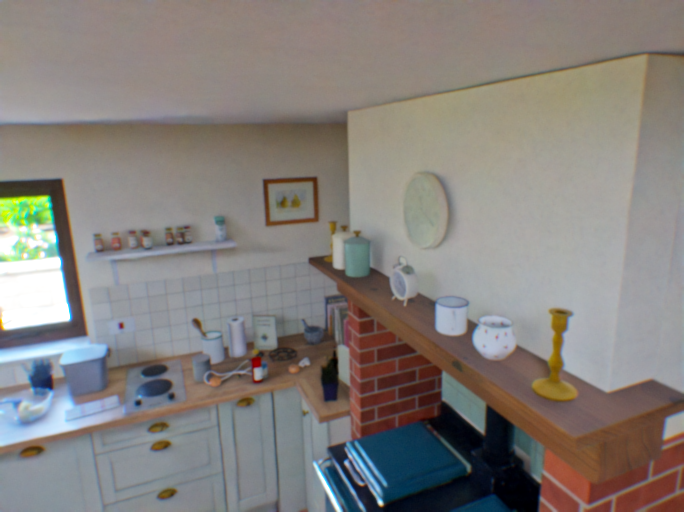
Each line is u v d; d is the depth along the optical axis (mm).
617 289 867
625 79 809
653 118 805
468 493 1770
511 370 1011
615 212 854
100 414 2261
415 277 1411
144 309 2752
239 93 1226
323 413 2224
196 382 2549
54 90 1078
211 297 2894
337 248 1857
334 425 2240
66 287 2725
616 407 862
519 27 587
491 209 1170
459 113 1248
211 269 2867
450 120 1288
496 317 1099
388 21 543
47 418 2238
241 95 1274
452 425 2190
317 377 2571
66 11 474
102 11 477
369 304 1505
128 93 1168
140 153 2581
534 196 1032
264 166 2865
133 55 702
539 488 1690
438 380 2272
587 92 881
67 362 2382
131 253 2521
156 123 2527
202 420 2437
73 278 2712
